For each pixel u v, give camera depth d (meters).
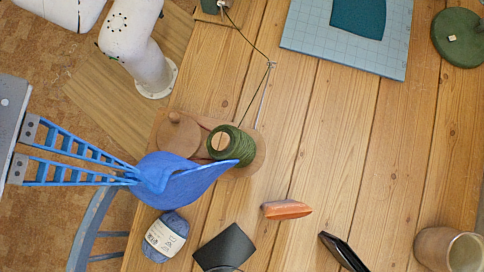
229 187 0.677
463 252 0.598
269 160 0.686
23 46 1.549
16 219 1.399
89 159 0.290
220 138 0.545
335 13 0.726
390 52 0.715
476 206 0.666
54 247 1.379
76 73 0.890
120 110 0.870
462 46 0.705
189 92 0.711
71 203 1.414
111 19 0.578
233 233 0.640
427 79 0.717
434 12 0.748
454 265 0.601
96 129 1.472
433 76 0.718
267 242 0.658
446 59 0.717
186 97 0.709
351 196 0.673
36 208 1.409
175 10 0.921
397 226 0.661
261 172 0.682
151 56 0.680
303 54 0.726
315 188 0.676
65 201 1.415
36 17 1.578
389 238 0.657
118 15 0.577
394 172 0.681
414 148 0.690
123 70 0.890
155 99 0.873
